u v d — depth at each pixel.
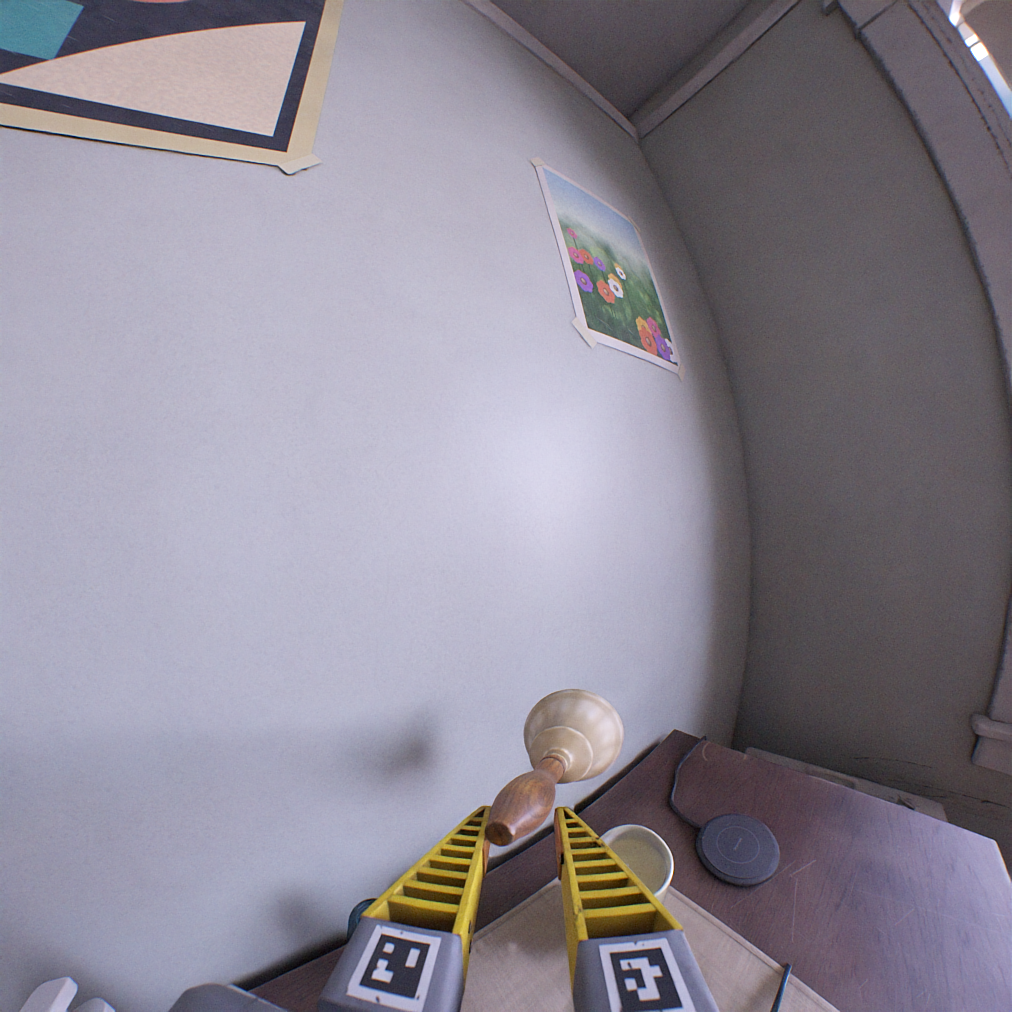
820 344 0.509
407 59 0.239
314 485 0.221
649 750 0.466
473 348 0.299
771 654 0.700
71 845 0.080
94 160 0.091
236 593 0.185
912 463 0.384
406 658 0.254
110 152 0.096
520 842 0.309
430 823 0.248
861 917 0.103
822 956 0.093
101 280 0.113
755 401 0.690
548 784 0.126
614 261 0.456
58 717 0.095
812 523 0.603
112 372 0.128
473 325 0.300
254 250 0.180
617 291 0.447
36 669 0.092
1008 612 0.239
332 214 0.214
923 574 0.375
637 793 0.351
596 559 0.381
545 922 0.185
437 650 0.270
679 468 0.508
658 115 0.586
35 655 0.092
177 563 0.161
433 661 0.267
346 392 0.235
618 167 0.555
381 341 0.250
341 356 0.231
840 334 0.462
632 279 0.482
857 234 0.357
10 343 0.083
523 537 0.323
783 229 0.483
